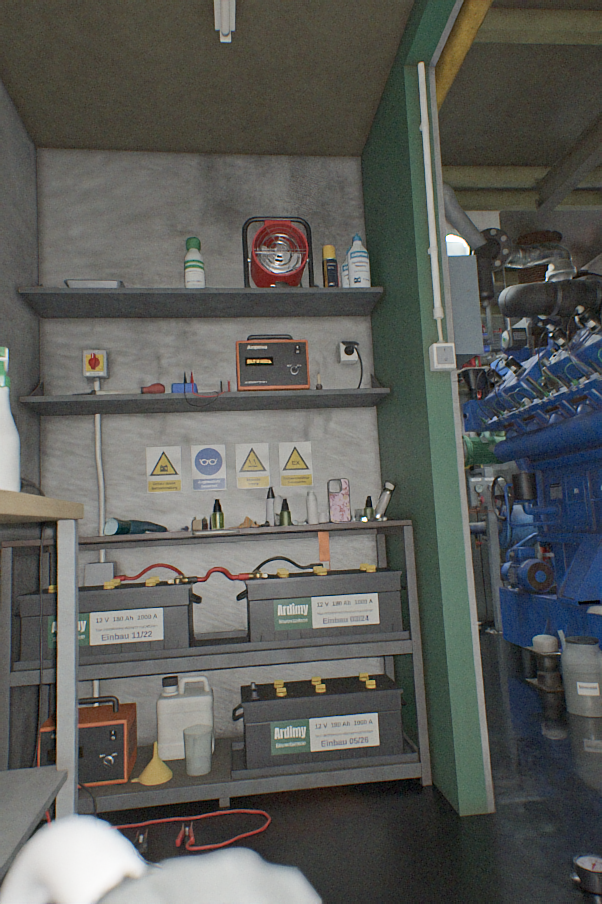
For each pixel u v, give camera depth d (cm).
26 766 214.3
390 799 191.0
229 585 242.1
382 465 250.9
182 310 243.9
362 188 268.4
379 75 222.8
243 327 255.0
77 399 217.4
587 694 259.9
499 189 352.7
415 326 201.2
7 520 105.0
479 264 291.4
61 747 113.6
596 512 303.0
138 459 243.8
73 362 245.4
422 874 150.8
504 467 516.2
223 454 247.8
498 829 170.4
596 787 193.8
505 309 332.0
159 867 159.2
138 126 243.3
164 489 243.5
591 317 249.4
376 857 159.1
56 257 249.5
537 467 347.8
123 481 242.2
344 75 221.8
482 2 181.5
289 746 198.9
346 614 205.9
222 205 260.2
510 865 153.2
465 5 185.6
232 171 262.4
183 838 174.2
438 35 193.2
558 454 326.4
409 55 200.4
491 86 269.7
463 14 187.9
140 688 234.0
